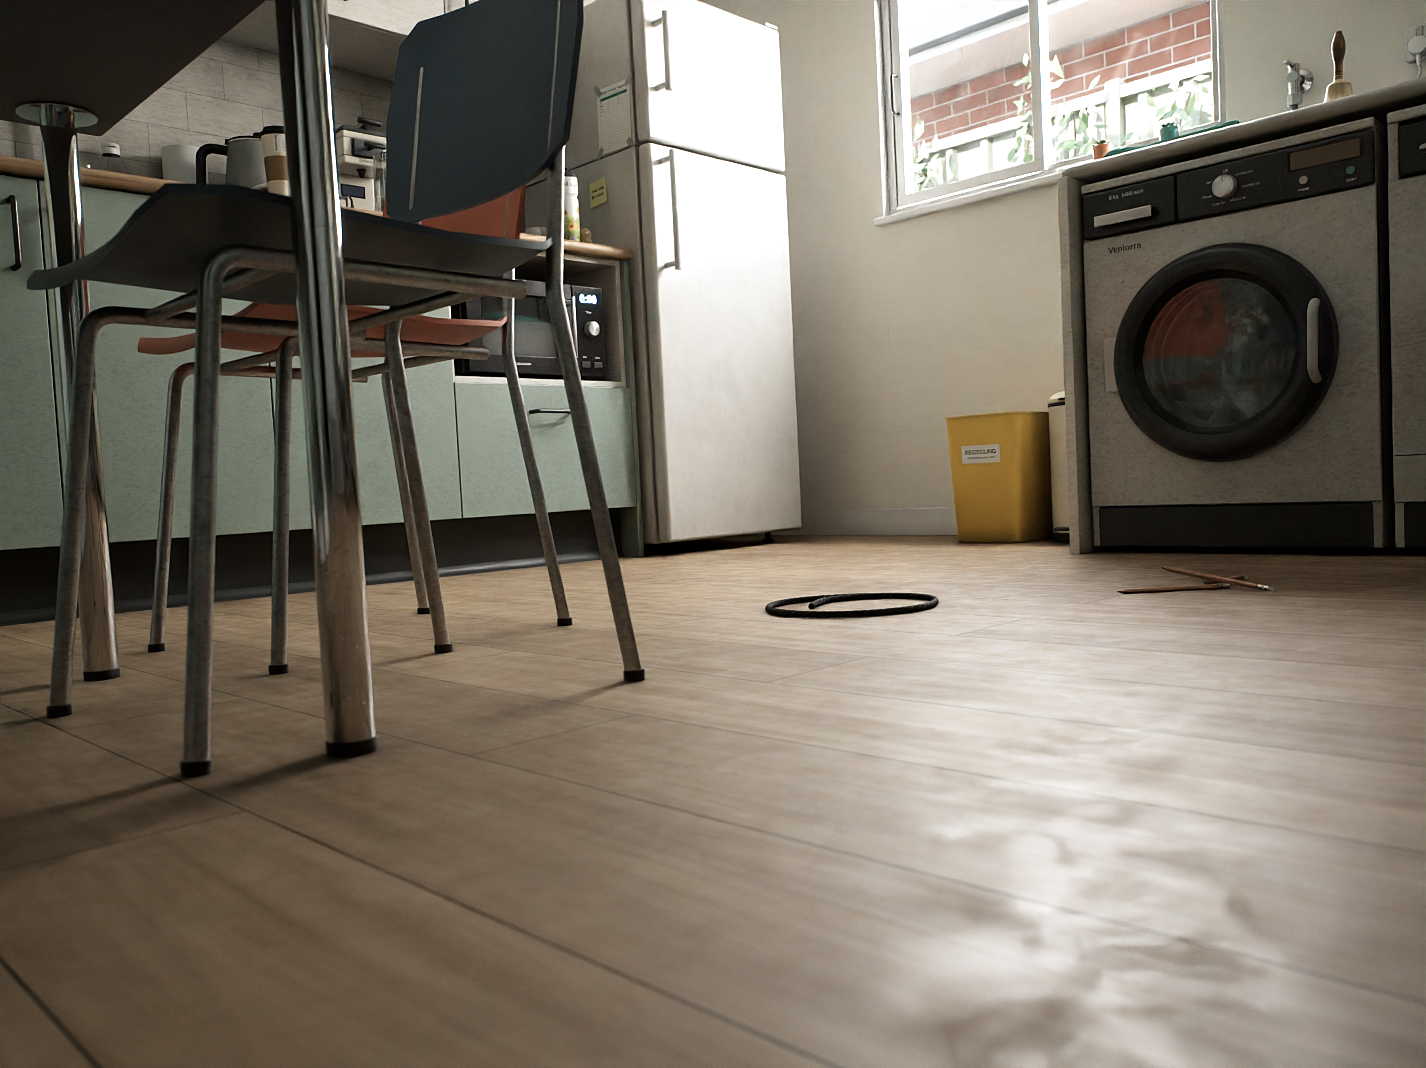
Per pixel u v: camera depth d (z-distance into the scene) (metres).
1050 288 3.237
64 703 1.160
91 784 0.863
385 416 2.656
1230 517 2.352
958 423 3.097
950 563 2.477
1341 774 0.722
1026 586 1.931
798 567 2.576
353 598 0.911
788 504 3.576
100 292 2.213
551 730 0.973
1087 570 2.160
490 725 1.006
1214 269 2.296
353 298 1.229
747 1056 0.407
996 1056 0.398
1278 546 2.289
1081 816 0.663
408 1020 0.448
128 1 1.082
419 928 0.543
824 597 1.825
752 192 3.455
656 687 1.152
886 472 3.700
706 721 0.977
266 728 1.043
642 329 3.221
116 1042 0.442
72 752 0.982
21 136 2.609
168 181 2.290
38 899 0.611
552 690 1.165
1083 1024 0.418
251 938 0.541
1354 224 2.144
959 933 0.505
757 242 3.471
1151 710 0.933
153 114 2.817
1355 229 2.144
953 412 3.499
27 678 1.440
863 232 3.696
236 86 2.966
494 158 1.296
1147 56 5.737
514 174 1.256
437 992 0.472
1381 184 2.144
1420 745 0.782
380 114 3.265
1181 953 0.474
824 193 3.800
